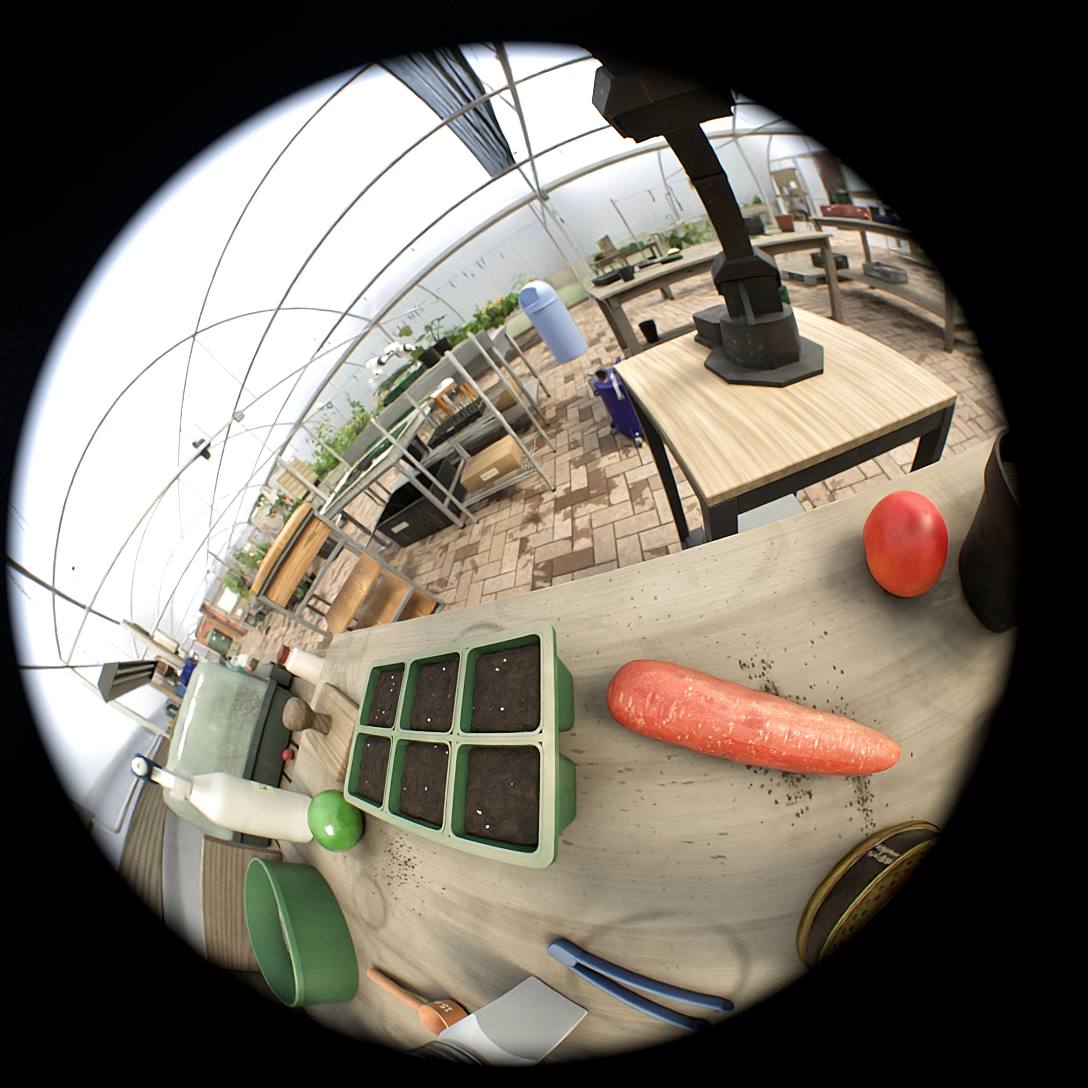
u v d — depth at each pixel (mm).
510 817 106
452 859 141
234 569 4330
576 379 2657
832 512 127
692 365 407
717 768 105
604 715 159
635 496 1381
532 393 2376
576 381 2624
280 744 432
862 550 103
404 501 2706
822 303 1144
